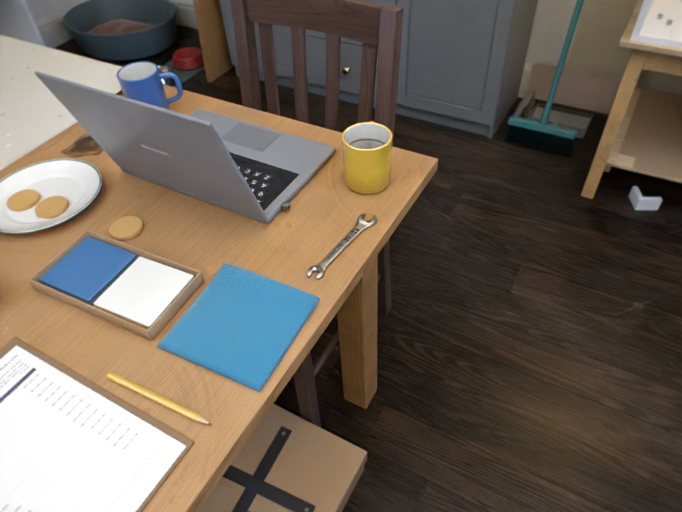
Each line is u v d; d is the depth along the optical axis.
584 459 1.326
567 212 1.959
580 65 2.324
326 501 1.195
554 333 1.591
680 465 1.305
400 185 0.919
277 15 1.172
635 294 1.679
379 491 1.295
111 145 0.890
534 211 1.971
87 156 1.025
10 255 0.842
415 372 1.521
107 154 1.027
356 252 0.811
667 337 1.563
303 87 1.254
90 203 0.924
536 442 1.362
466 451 1.354
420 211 2.001
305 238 0.838
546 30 2.299
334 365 1.551
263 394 0.649
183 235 0.856
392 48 1.062
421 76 2.267
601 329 1.593
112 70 1.248
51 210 0.897
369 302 1.156
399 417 1.427
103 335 0.724
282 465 1.257
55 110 1.151
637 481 1.283
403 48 2.215
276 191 0.897
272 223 0.866
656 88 2.234
